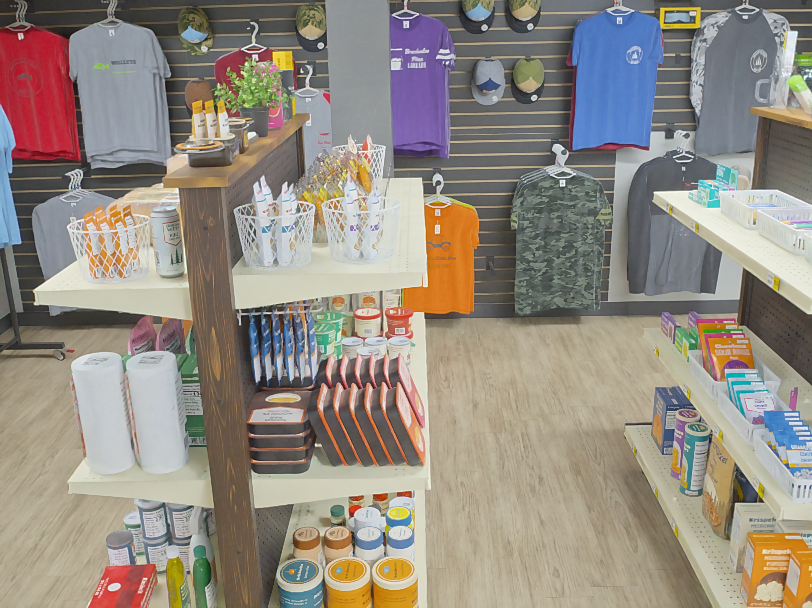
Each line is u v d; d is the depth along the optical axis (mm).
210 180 1633
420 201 2500
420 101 4284
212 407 1817
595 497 3044
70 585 2607
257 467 1944
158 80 4296
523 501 3031
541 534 2829
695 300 4931
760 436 2084
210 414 1823
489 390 3975
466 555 2725
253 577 1960
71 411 3842
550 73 4505
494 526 2882
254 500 1948
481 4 4262
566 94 4540
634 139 4408
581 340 4584
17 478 3256
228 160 1744
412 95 4270
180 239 1839
